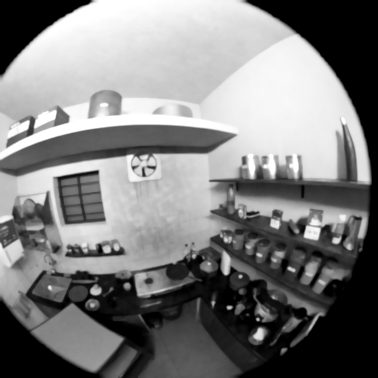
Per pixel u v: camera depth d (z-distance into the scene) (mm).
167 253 1368
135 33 302
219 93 992
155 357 360
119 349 188
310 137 335
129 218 1213
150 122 690
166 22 230
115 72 667
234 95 824
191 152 1388
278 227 520
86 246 1002
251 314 417
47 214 805
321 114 195
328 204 260
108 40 301
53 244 782
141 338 662
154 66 687
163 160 1292
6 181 491
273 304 265
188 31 311
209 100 1178
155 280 988
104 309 609
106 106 682
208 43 409
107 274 1124
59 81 471
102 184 1112
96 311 558
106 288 890
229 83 815
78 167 1019
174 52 535
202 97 1216
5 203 456
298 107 339
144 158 1251
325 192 285
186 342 598
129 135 837
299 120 372
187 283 922
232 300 624
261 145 729
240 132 901
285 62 215
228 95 891
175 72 785
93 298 707
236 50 412
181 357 357
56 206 956
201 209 1472
